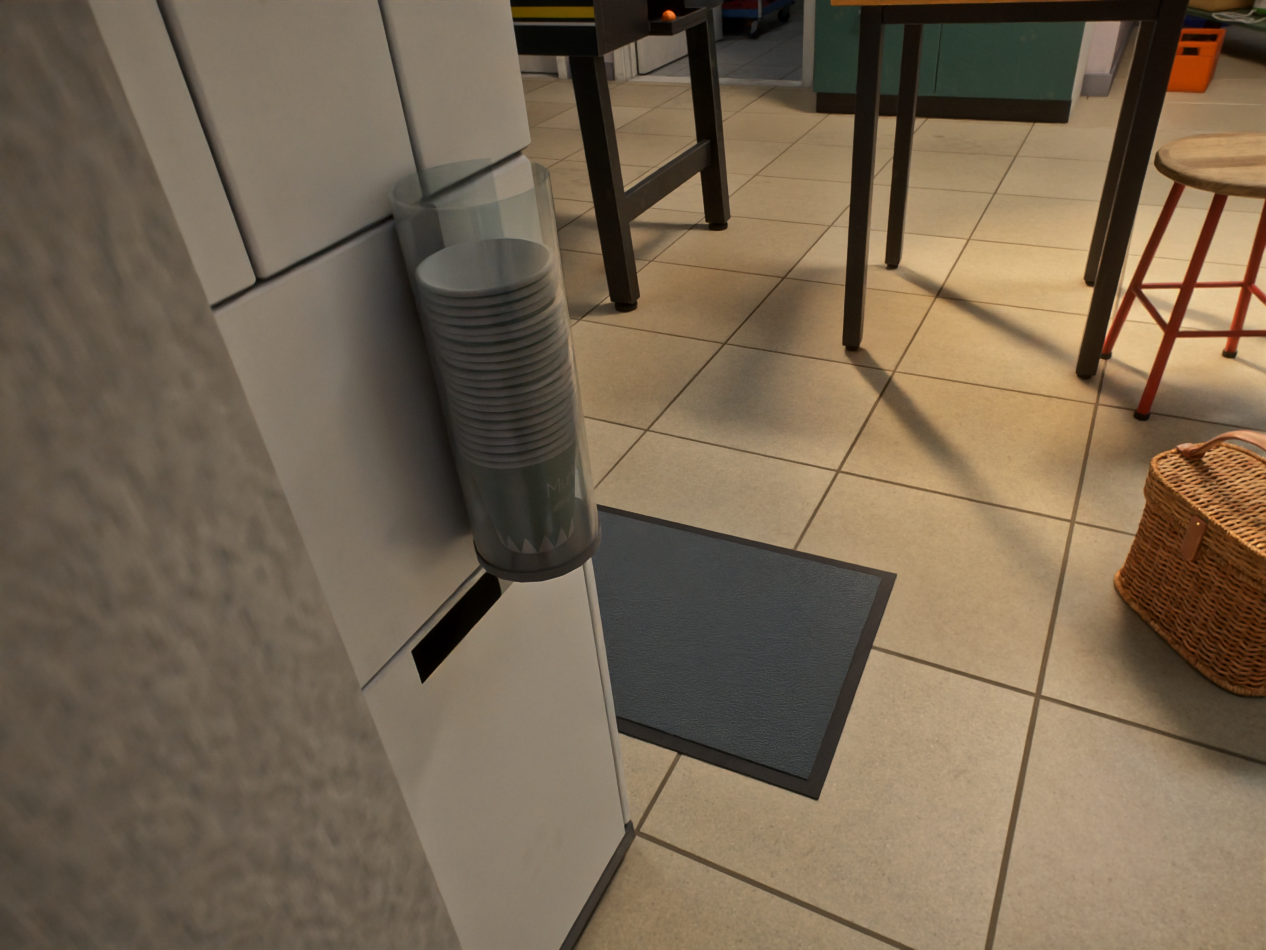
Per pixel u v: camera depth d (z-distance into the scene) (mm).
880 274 2366
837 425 1782
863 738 1166
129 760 150
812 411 1832
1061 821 1051
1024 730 1159
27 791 135
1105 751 1125
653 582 1433
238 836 175
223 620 161
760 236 2652
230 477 156
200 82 377
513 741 739
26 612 129
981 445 1689
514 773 752
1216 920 948
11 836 134
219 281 404
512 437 523
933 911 976
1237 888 974
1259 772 1086
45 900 142
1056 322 2072
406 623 578
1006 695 1207
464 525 613
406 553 563
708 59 2447
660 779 1137
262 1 395
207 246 395
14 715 131
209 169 389
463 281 532
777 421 1810
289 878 191
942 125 3468
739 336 2131
